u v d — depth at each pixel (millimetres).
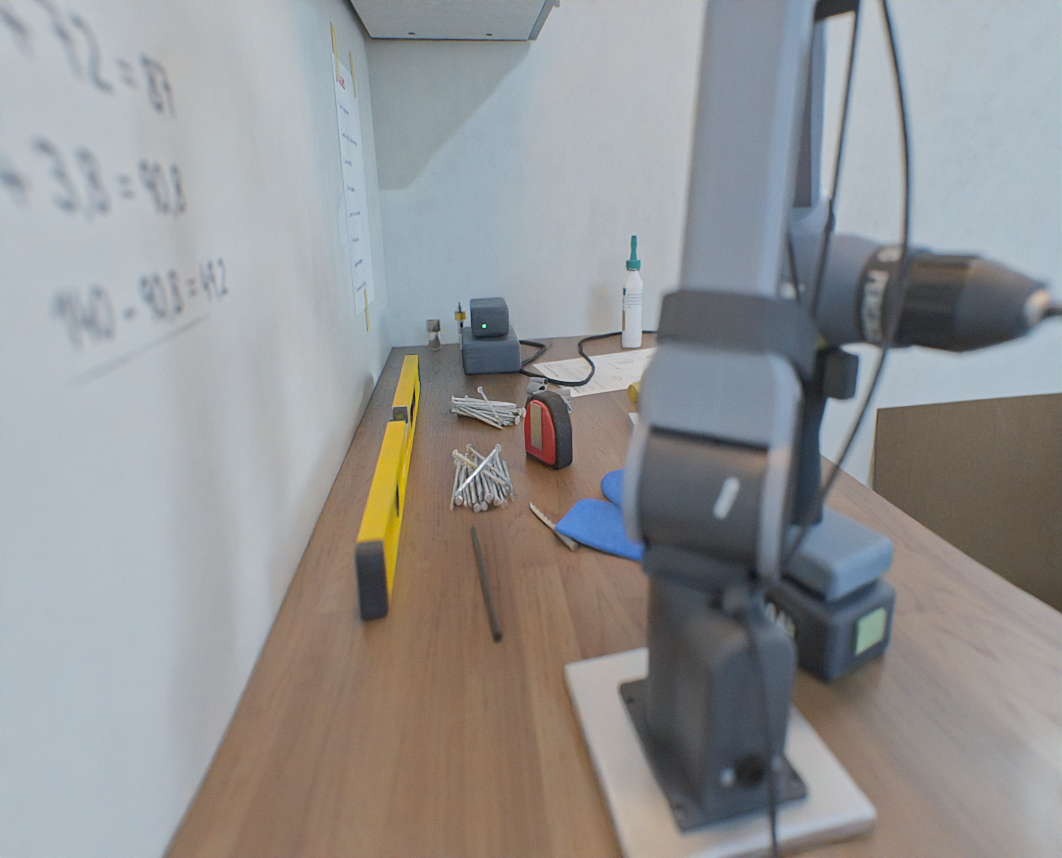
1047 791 345
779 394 282
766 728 274
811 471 421
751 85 286
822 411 413
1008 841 318
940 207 1462
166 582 319
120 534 283
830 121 1367
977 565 520
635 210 1342
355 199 954
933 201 1455
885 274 338
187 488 346
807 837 300
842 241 368
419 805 326
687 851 288
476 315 1086
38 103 265
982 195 1471
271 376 504
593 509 608
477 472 666
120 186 303
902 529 573
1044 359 1608
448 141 1246
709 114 296
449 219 1282
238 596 411
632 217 1345
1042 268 1543
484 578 505
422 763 350
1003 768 351
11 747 237
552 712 382
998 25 1382
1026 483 1654
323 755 357
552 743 361
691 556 309
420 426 859
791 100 283
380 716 382
